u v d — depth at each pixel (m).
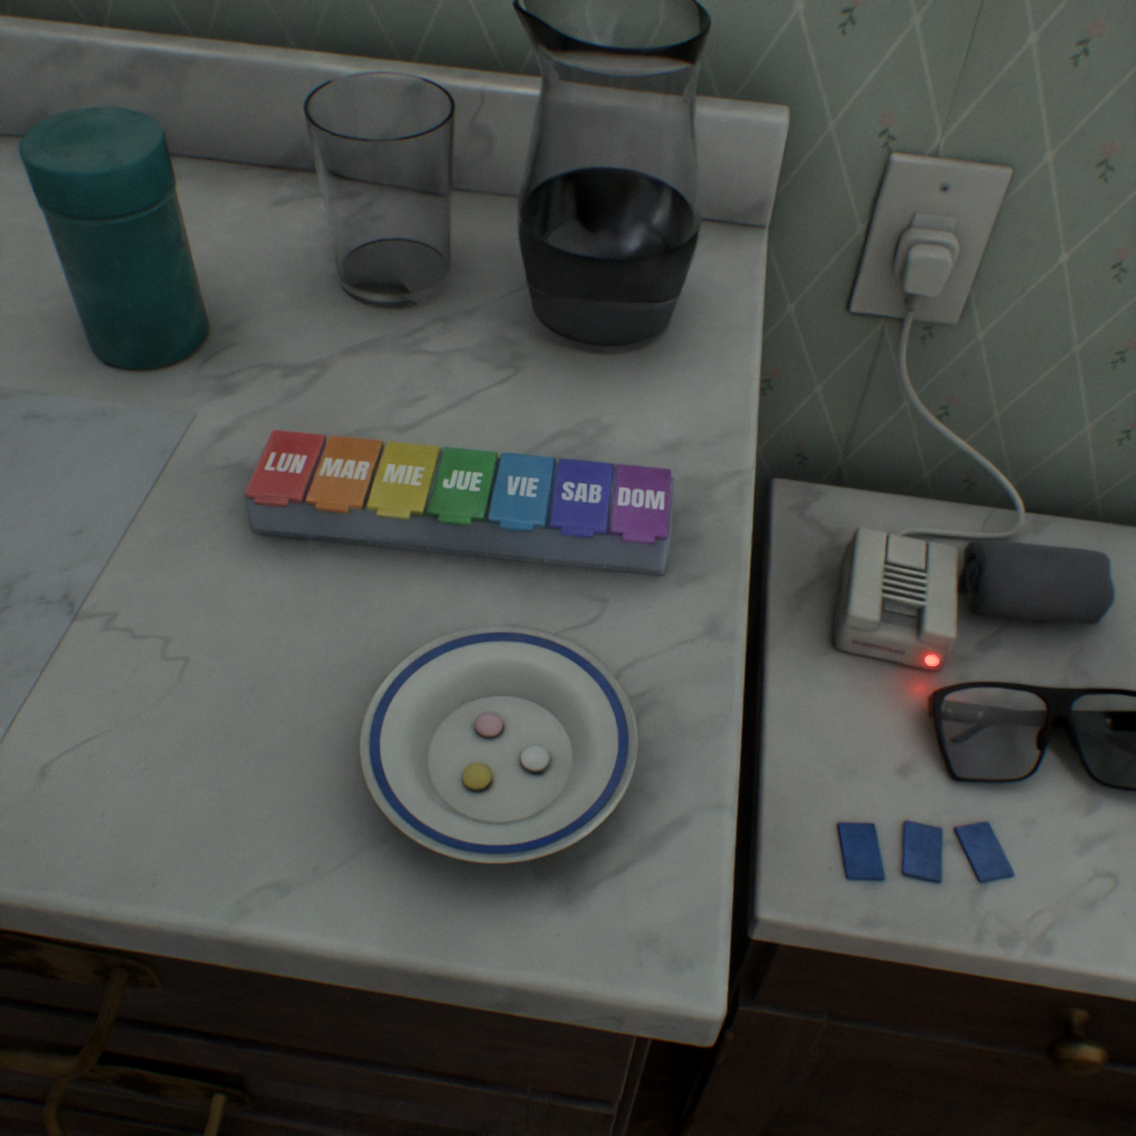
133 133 0.497
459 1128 0.543
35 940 0.427
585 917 0.369
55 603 0.448
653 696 0.432
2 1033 0.553
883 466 0.853
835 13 0.617
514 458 0.484
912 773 0.670
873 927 0.602
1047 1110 0.797
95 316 0.528
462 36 0.657
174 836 0.382
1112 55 0.612
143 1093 0.571
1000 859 0.630
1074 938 0.603
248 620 0.447
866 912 0.607
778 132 0.627
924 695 0.710
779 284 0.749
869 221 0.705
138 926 0.363
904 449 0.838
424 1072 0.493
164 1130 0.631
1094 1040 0.642
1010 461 0.831
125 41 0.647
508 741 0.409
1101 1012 0.660
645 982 0.355
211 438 0.520
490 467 0.479
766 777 0.663
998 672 0.726
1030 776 0.672
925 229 0.694
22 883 0.367
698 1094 0.895
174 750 0.405
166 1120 0.613
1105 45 0.608
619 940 0.364
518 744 0.408
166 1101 0.587
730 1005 0.776
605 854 0.385
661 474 0.481
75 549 0.468
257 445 0.518
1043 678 0.724
